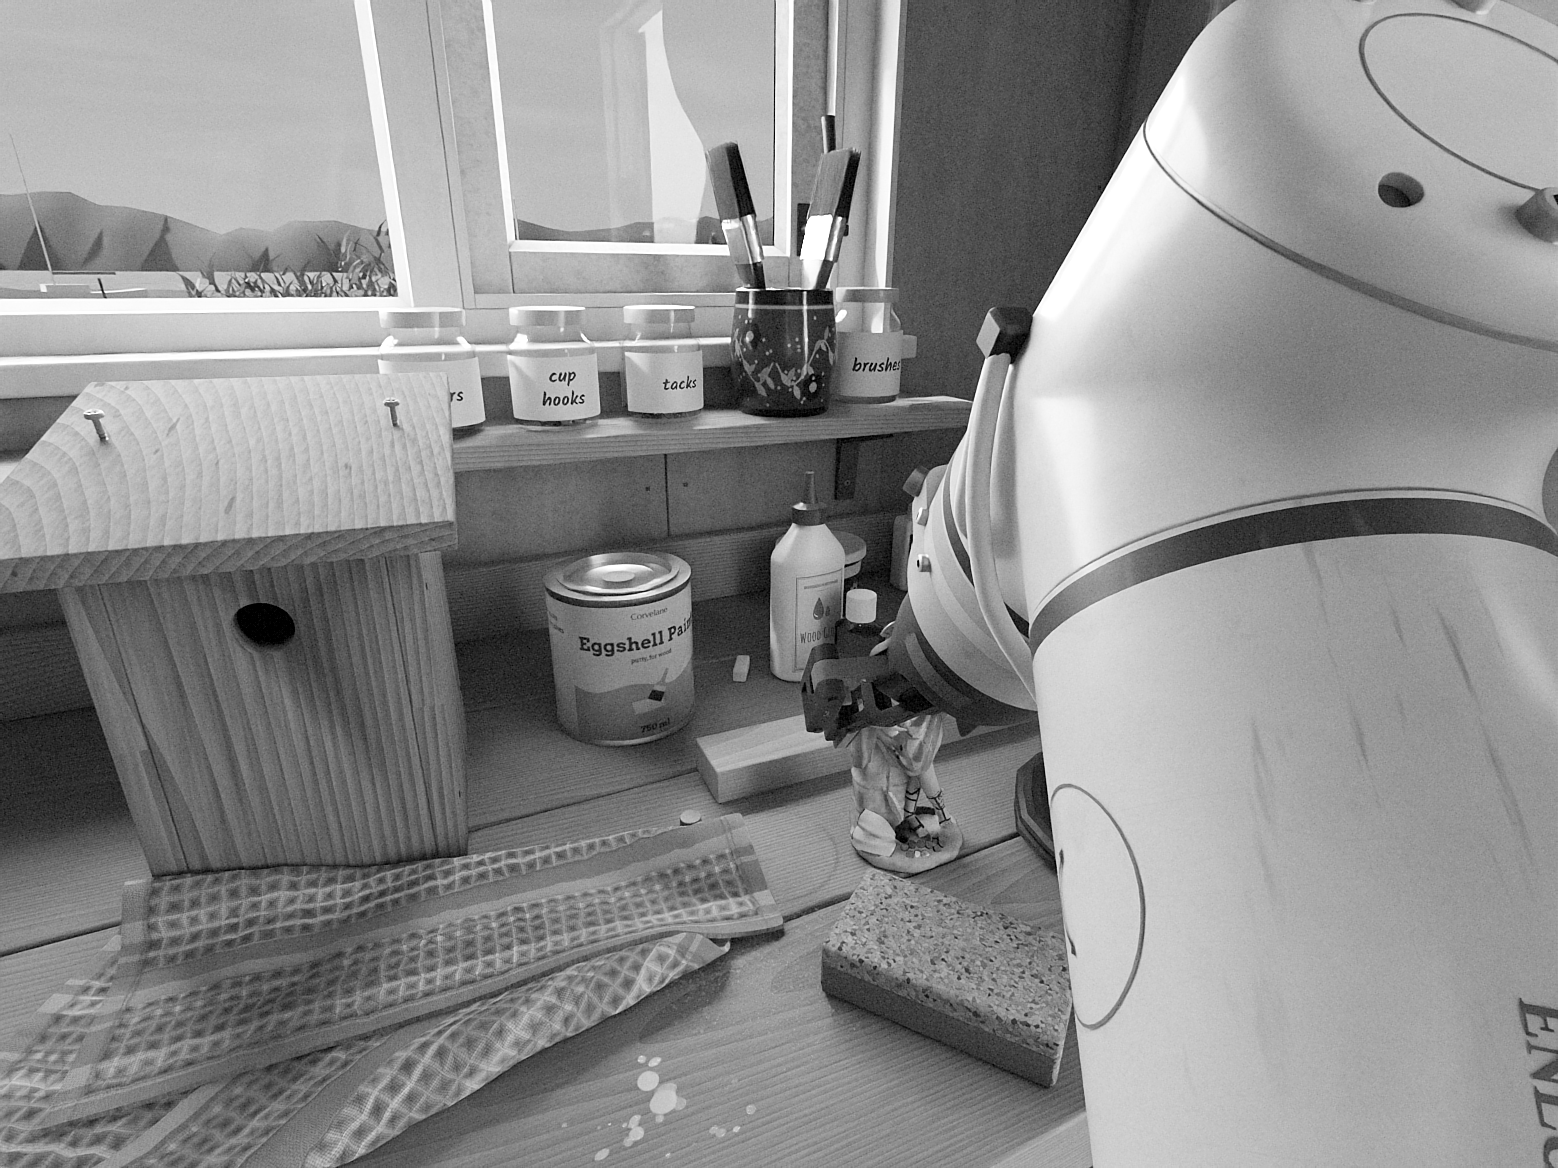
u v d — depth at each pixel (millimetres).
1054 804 165
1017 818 499
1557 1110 95
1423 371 126
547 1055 353
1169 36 826
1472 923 105
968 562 239
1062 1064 351
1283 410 140
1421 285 118
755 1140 319
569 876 442
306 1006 365
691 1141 319
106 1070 338
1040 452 186
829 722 386
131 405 434
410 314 585
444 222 689
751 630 774
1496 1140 96
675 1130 323
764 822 504
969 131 832
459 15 665
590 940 399
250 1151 298
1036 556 183
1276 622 131
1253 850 121
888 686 352
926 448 940
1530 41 146
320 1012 362
